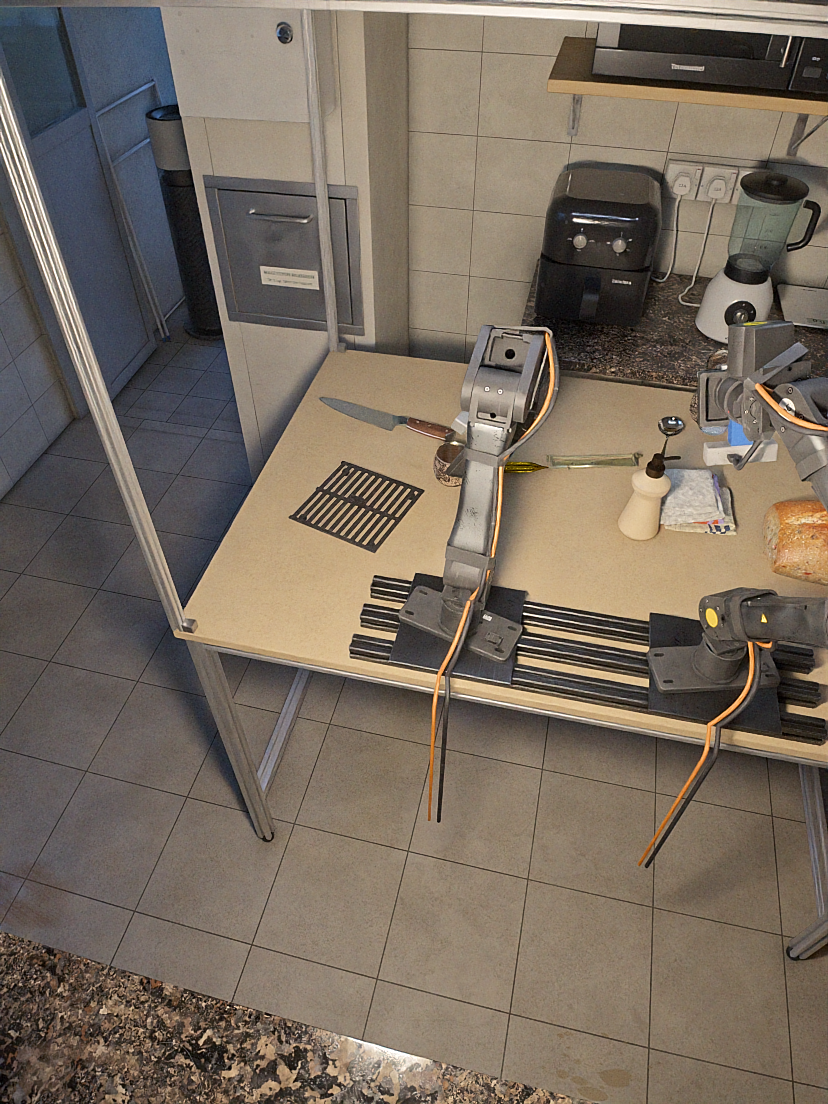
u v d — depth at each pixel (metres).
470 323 2.357
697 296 1.988
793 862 1.795
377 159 1.749
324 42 1.481
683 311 1.930
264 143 1.709
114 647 2.270
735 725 1.041
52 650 2.263
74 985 0.844
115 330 3.124
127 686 2.171
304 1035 0.810
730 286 1.733
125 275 3.131
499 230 2.123
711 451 0.974
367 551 1.333
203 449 2.944
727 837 1.843
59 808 1.908
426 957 1.659
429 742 2.040
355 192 1.739
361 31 1.497
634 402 1.648
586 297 1.727
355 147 1.668
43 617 2.353
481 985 1.617
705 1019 1.562
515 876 1.784
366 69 1.554
